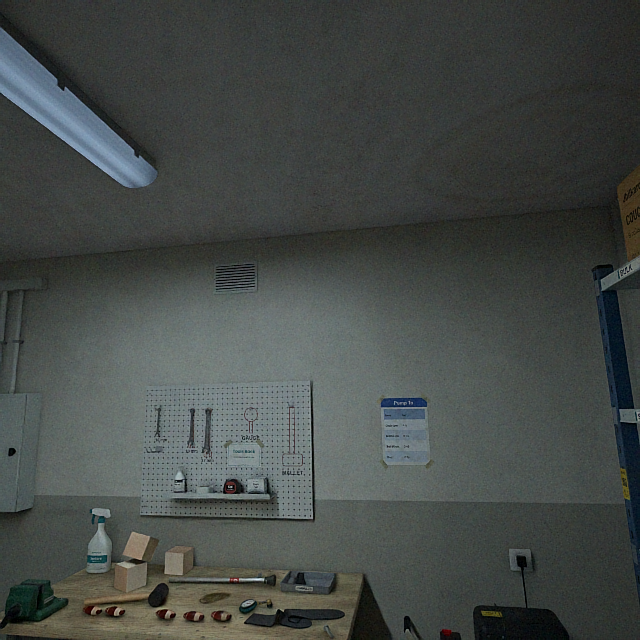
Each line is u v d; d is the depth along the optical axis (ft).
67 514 7.533
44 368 8.114
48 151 5.019
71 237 7.548
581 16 3.406
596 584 5.963
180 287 7.892
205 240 7.829
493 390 6.630
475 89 4.180
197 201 6.331
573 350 6.524
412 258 7.210
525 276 6.834
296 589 5.875
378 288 7.227
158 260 8.071
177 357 7.667
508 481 6.378
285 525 6.842
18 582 7.481
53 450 7.791
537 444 6.393
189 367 7.593
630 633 5.799
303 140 4.925
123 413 7.669
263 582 6.112
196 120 4.537
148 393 7.570
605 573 5.966
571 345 6.541
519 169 5.658
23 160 5.188
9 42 3.277
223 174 5.609
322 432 6.986
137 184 5.160
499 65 3.886
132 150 4.742
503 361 6.676
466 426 6.612
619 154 5.362
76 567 7.340
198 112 4.414
